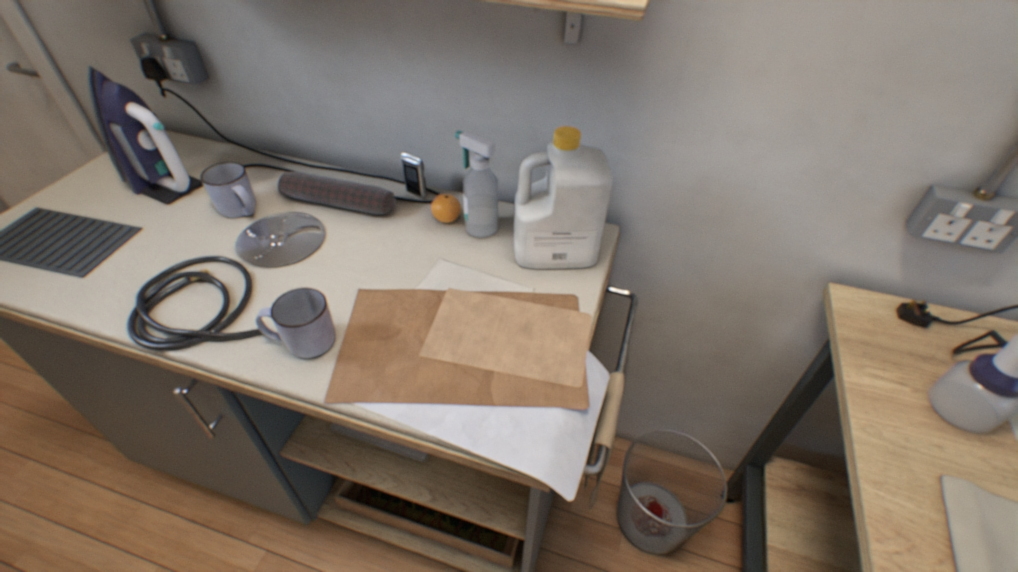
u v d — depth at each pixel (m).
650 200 1.131
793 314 1.216
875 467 0.812
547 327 0.944
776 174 1.007
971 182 0.910
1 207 2.221
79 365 1.155
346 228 1.137
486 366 0.878
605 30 0.928
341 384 0.850
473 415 0.816
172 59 1.226
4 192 2.168
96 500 1.614
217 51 1.226
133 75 1.362
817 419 1.428
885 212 0.991
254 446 1.158
